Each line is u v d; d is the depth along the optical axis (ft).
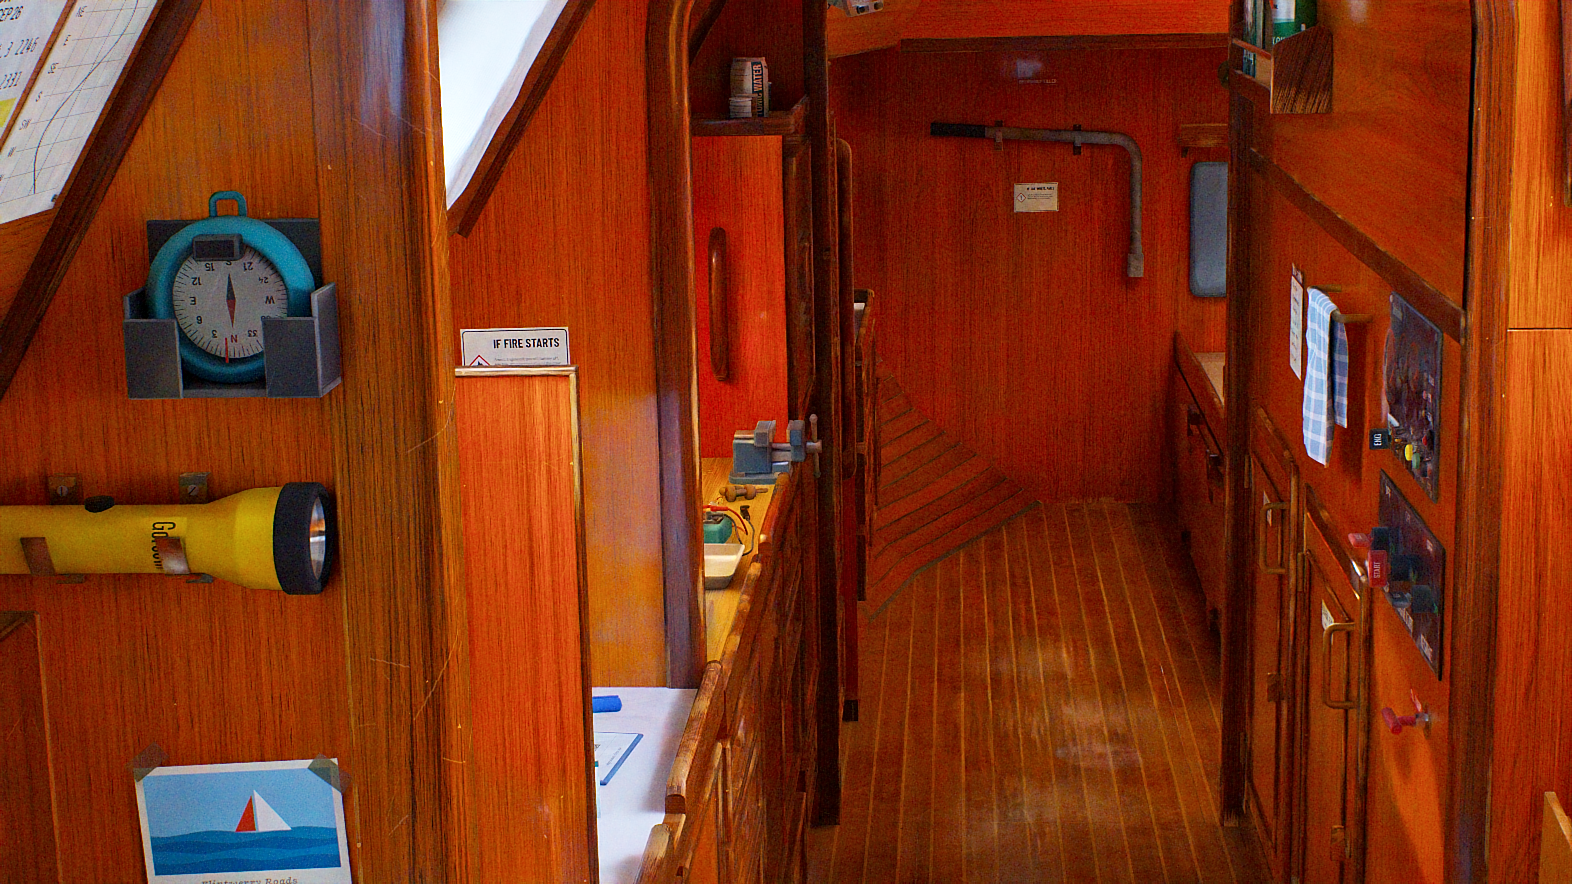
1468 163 8.624
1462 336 8.711
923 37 21.079
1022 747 17.382
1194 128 23.257
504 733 6.216
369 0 3.775
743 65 13.919
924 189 24.038
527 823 6.261
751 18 14.980
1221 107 23.685
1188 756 17.118
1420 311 9.460
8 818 3.897
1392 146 10.126
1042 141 23.866
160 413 3.966
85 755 4.095
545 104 8.757
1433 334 9.193
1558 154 8.554
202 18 3.831
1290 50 11.715
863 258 24.216
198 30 3.836
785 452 13.078
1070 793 16.449
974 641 19.954
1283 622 13.413
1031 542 23.068
